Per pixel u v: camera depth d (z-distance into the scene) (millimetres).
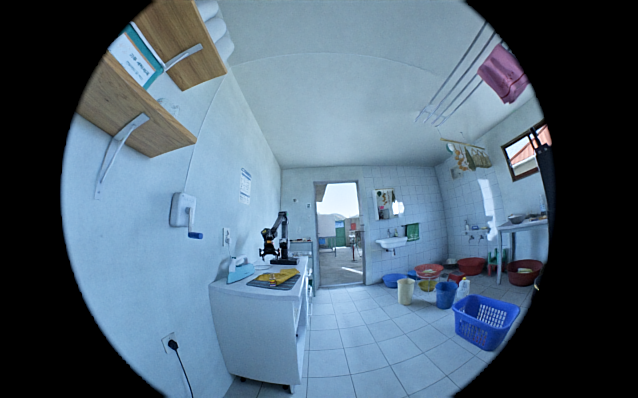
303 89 1052
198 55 284
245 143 1162
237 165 1028
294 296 545
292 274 822
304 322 1028
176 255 414
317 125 1544
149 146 262
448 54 473
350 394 323
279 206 2430
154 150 287
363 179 2597
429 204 2411
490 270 919
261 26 494
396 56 661
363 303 1526
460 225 1874
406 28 428
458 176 1942
